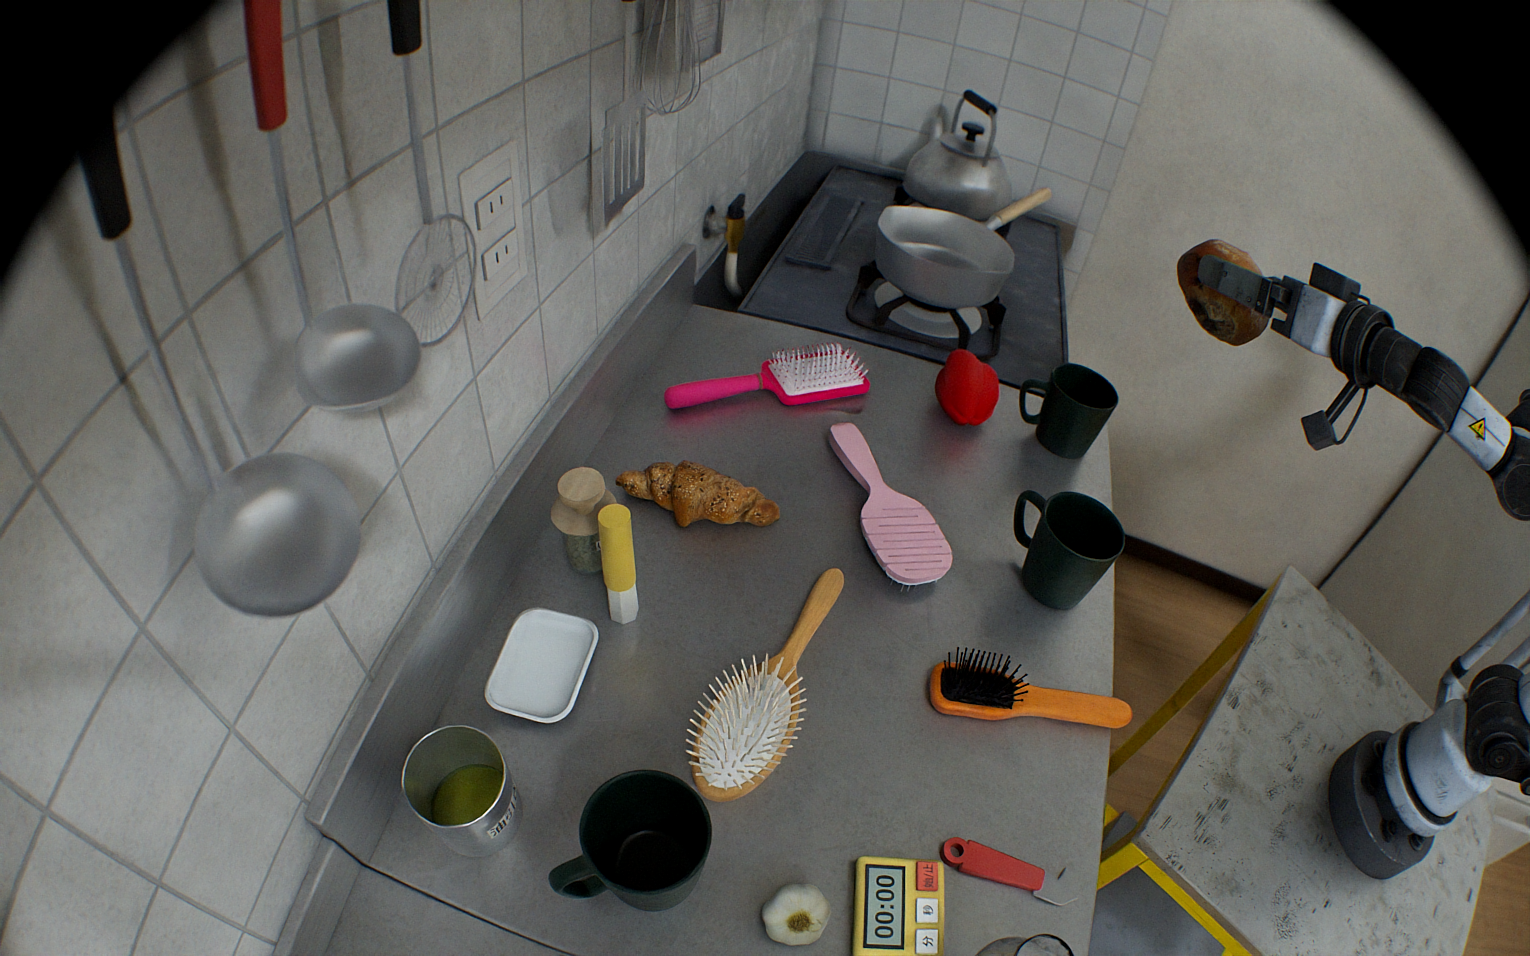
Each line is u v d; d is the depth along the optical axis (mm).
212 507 281
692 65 505
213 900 364
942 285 907
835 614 715
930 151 1096
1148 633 1843
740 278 1196
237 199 243
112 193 142
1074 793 637
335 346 319
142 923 295
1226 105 951
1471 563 1109
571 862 490
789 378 867
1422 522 1316
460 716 622
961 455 854
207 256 242
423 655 564
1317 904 567
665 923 550
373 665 521
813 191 1391
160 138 177
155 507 268
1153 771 1626
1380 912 562
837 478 811
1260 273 506
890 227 989
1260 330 528
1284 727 673
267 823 418
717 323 951
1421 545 1313
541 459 679
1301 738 667
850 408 878
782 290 1017
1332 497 1568
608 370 765
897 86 1165
